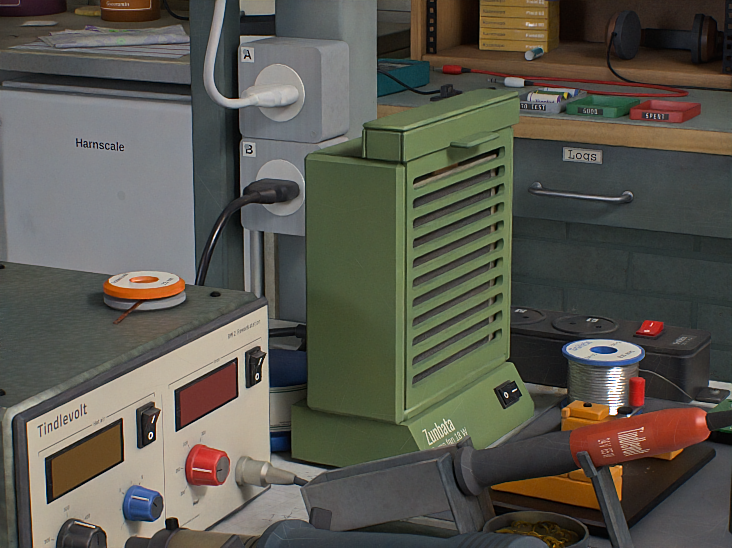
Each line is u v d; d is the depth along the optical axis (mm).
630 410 1126
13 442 853
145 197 2801
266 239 2799
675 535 1017
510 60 2797
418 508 958
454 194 1131
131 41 2886
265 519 1063
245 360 1032
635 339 1276
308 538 814
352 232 1090
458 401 1158
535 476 935
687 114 2388
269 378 1062
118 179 2817
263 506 1082
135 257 2834
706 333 1290
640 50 2909
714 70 2691
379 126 1066
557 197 2450
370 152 1072
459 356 1182
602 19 2994
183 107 2739
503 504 1040
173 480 975
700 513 1048
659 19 2951
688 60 2796
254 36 2865
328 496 979
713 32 2722
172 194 2777
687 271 3066
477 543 743
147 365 940
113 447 917
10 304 1028
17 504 860
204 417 998
